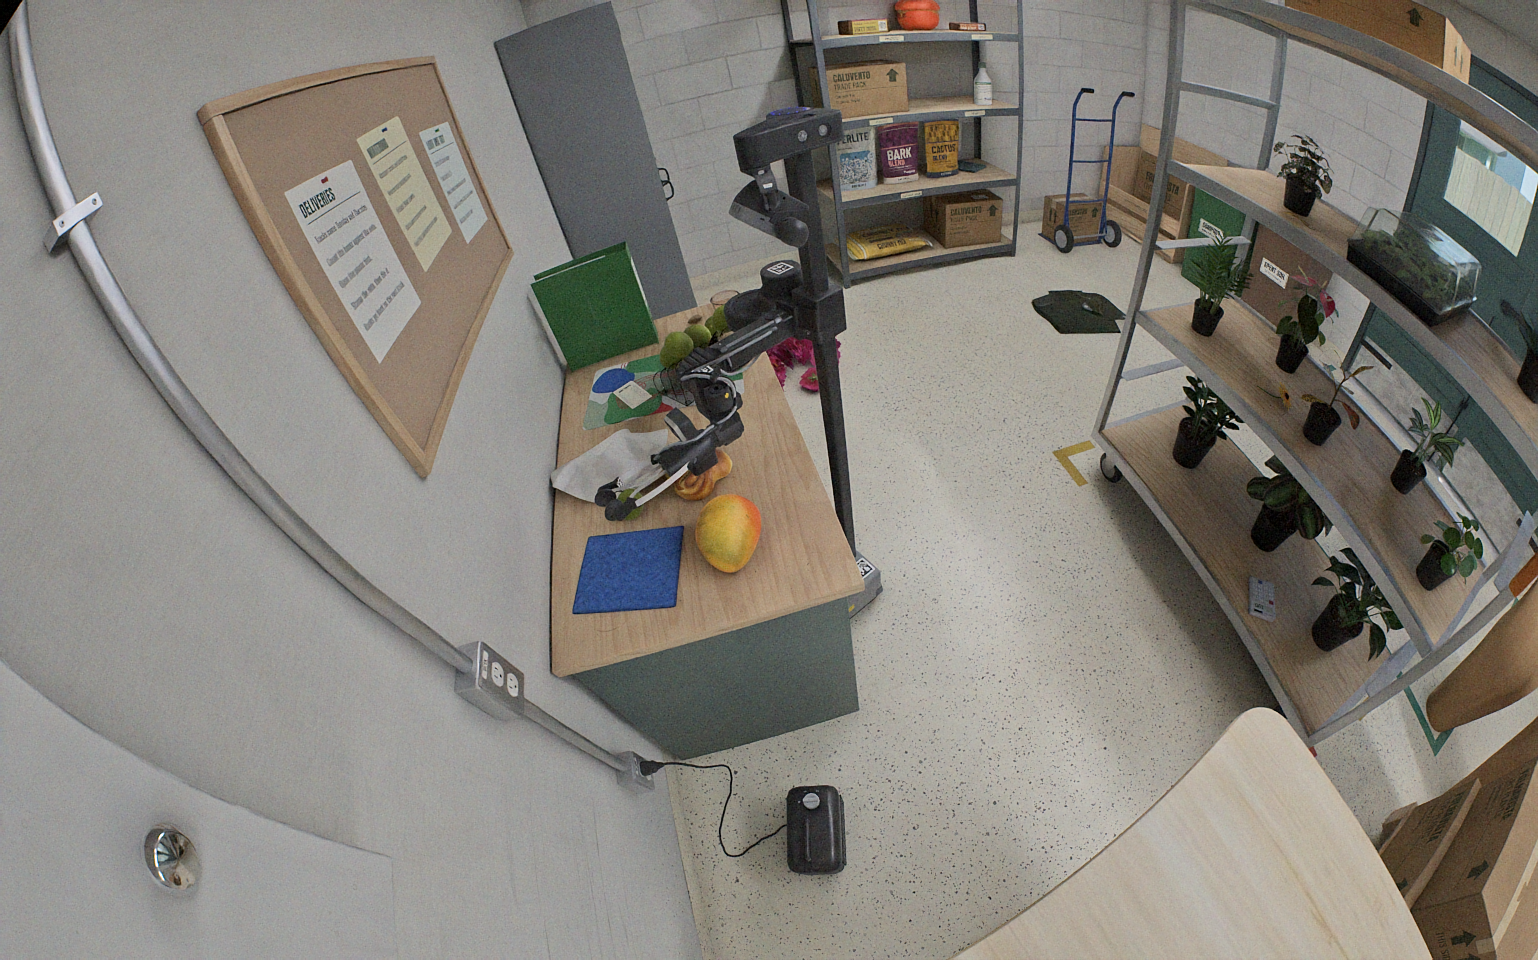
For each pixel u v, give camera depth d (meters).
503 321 1.146
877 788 1.360
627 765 1.054
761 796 1.395
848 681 1.311
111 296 0.167
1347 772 0.970
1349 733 1.041
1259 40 1.505
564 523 1.147
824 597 0.941
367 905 0.216
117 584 0.182
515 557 0.935
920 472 2.053
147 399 0.228
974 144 2.911
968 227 2.942
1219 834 0.535
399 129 0.678
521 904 0.550
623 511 0.891
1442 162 0.807
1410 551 0.717
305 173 0.431
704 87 2.377
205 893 0.111
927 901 1.139
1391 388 1.710
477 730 0.636
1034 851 1.163
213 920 0.106
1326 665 1.055
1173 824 0.569
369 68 0.545
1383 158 1.174
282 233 0.400
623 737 1.177
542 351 1.403
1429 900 0.358
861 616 1.710
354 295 0.551
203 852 0.123
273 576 0.363
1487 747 0.684
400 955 0.320
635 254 2.127
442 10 0.860
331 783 0.352
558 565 1.073
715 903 1.212
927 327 2.670
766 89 2.459
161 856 0.087
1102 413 1.726
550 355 1.471
